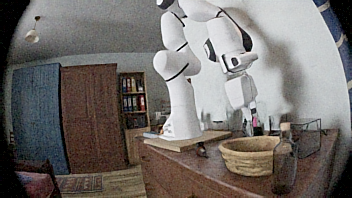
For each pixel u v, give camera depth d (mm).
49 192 858
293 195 149
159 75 3915
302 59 489
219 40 440
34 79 2108
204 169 343
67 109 2444
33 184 682
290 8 480
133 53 3679
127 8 1936
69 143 2389
